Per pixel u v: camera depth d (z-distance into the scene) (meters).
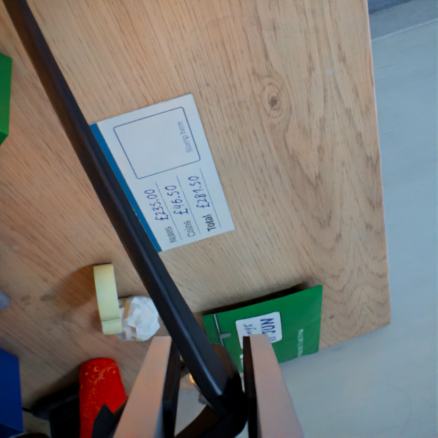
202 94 0.451
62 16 0.366
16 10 0.136
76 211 0.510
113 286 0.547
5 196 0.471
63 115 0.136
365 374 0.888
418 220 1.030
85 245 0.550
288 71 0.458
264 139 0.509
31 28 0.137
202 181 0.526
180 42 0.409
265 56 0.440
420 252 0.992
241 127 0.490
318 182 0.577
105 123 0.443
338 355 0.914
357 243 0.688
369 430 0.836
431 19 1.321
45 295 0.594
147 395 0.129
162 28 0.396
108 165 0.139
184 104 0.452
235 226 0.594
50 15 0.362
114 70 0.410
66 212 0.508
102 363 0.723
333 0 0.417
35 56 0.136
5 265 0.539
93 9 0.369
